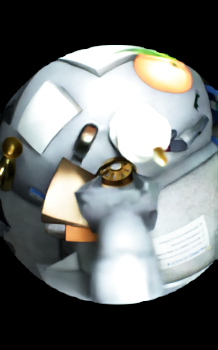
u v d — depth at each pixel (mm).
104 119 145
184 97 87
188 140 150
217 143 149
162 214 237
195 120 132
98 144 189
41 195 314
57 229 157
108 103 119
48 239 384
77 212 151
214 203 120
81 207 110
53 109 64
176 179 249
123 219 75
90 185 119
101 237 61
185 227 161
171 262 107
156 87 65
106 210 89
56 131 91
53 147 167
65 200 145
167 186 278
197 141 192
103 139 181
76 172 209
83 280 109
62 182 160
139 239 52
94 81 76
